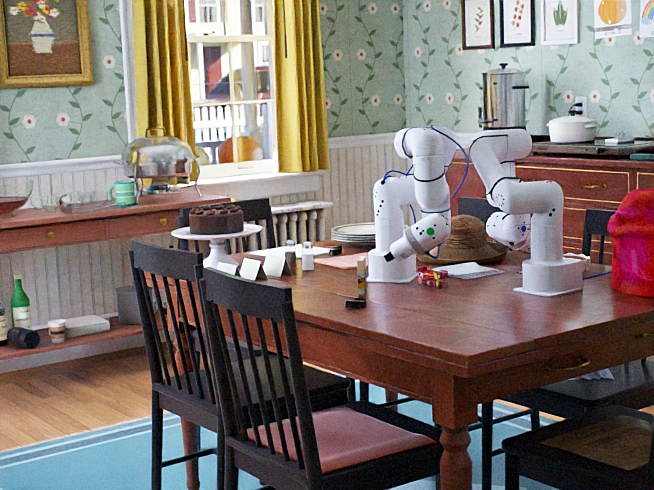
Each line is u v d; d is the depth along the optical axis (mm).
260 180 5850
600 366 2596
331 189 6177
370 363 2563
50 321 4797
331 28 6070
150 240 5550
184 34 5452
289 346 2297
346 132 6203
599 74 5235
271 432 2517
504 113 5363
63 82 5167
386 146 6376
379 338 2441
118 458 3891
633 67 5068
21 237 4569
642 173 4476
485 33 5820
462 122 6054
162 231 4951
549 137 5476
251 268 3139
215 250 3357
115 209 4798
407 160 6477
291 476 2421
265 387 3076
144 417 4378
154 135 5064
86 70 5236
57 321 4814
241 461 2640
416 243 2798
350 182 6250
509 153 2861
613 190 4610
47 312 5269
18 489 3632
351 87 6191
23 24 5055
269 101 6039
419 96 6323
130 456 3907
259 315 2364
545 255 2759
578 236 4799
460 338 2349
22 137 5114
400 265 3007
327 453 2503
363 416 2763
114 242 5436
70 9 5179
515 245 3001
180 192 5419
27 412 4513
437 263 3245
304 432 2336
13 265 5147
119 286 5476
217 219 3279
